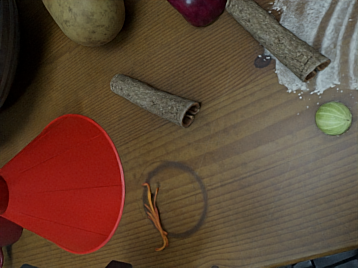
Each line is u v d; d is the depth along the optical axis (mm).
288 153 249
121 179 325
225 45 274
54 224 303
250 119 264
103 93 339
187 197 291
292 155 247
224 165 274
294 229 246
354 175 226
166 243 299
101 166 319
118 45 330
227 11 273
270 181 255
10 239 396
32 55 398
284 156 250
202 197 284
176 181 296
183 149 293
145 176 313
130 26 323
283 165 251
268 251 255
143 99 292
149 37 312
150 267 310
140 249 315
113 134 332
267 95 257
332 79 233
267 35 239
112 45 334
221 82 276
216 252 277
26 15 407
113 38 309
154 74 309
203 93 284
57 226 306
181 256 293
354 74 226
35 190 287
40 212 291
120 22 296
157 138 307
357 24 225
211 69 280
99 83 342
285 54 232
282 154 251
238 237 268
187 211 291
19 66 406
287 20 249
